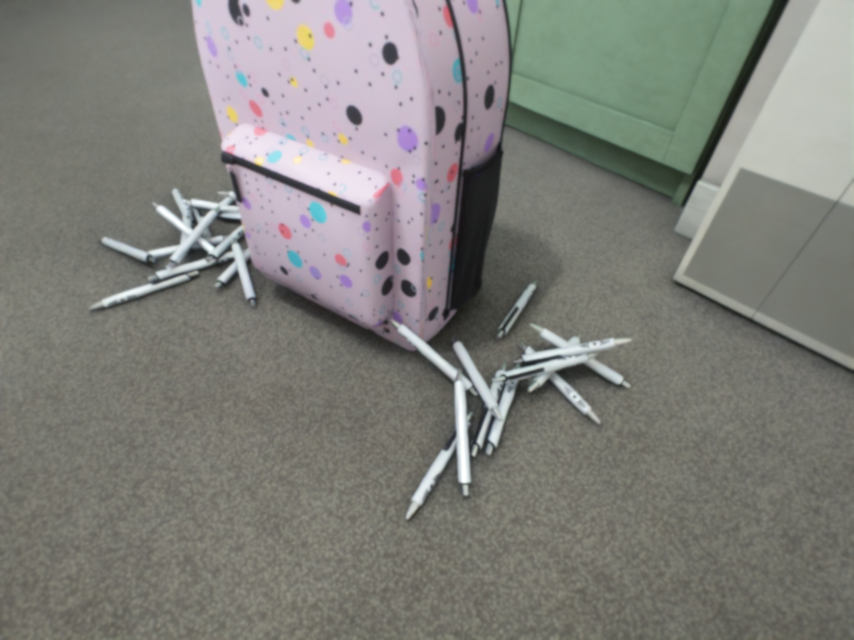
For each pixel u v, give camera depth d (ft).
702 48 2.491
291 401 1.836
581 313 2.253
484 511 1.562
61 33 4.838
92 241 2.492
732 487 1.661
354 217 1.558
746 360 2.082
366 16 1.237
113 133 3.365
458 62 1.362
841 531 1.571
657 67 2.684
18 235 2.501
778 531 1.560
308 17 1.318
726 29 2.366
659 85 2.716
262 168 1.665
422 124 1.355
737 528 1.561
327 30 1.310
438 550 1.471
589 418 1.836
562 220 2.815
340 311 1.957
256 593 1.371
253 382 1.893
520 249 2.595
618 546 1.503
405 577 1.414
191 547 1.452
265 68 1.517
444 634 1.318
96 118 3.520
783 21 2.071
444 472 1.653
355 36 1.280
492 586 1.407
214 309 2.175
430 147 1.400
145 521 1.501
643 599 1.401
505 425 1.798
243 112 1.739
